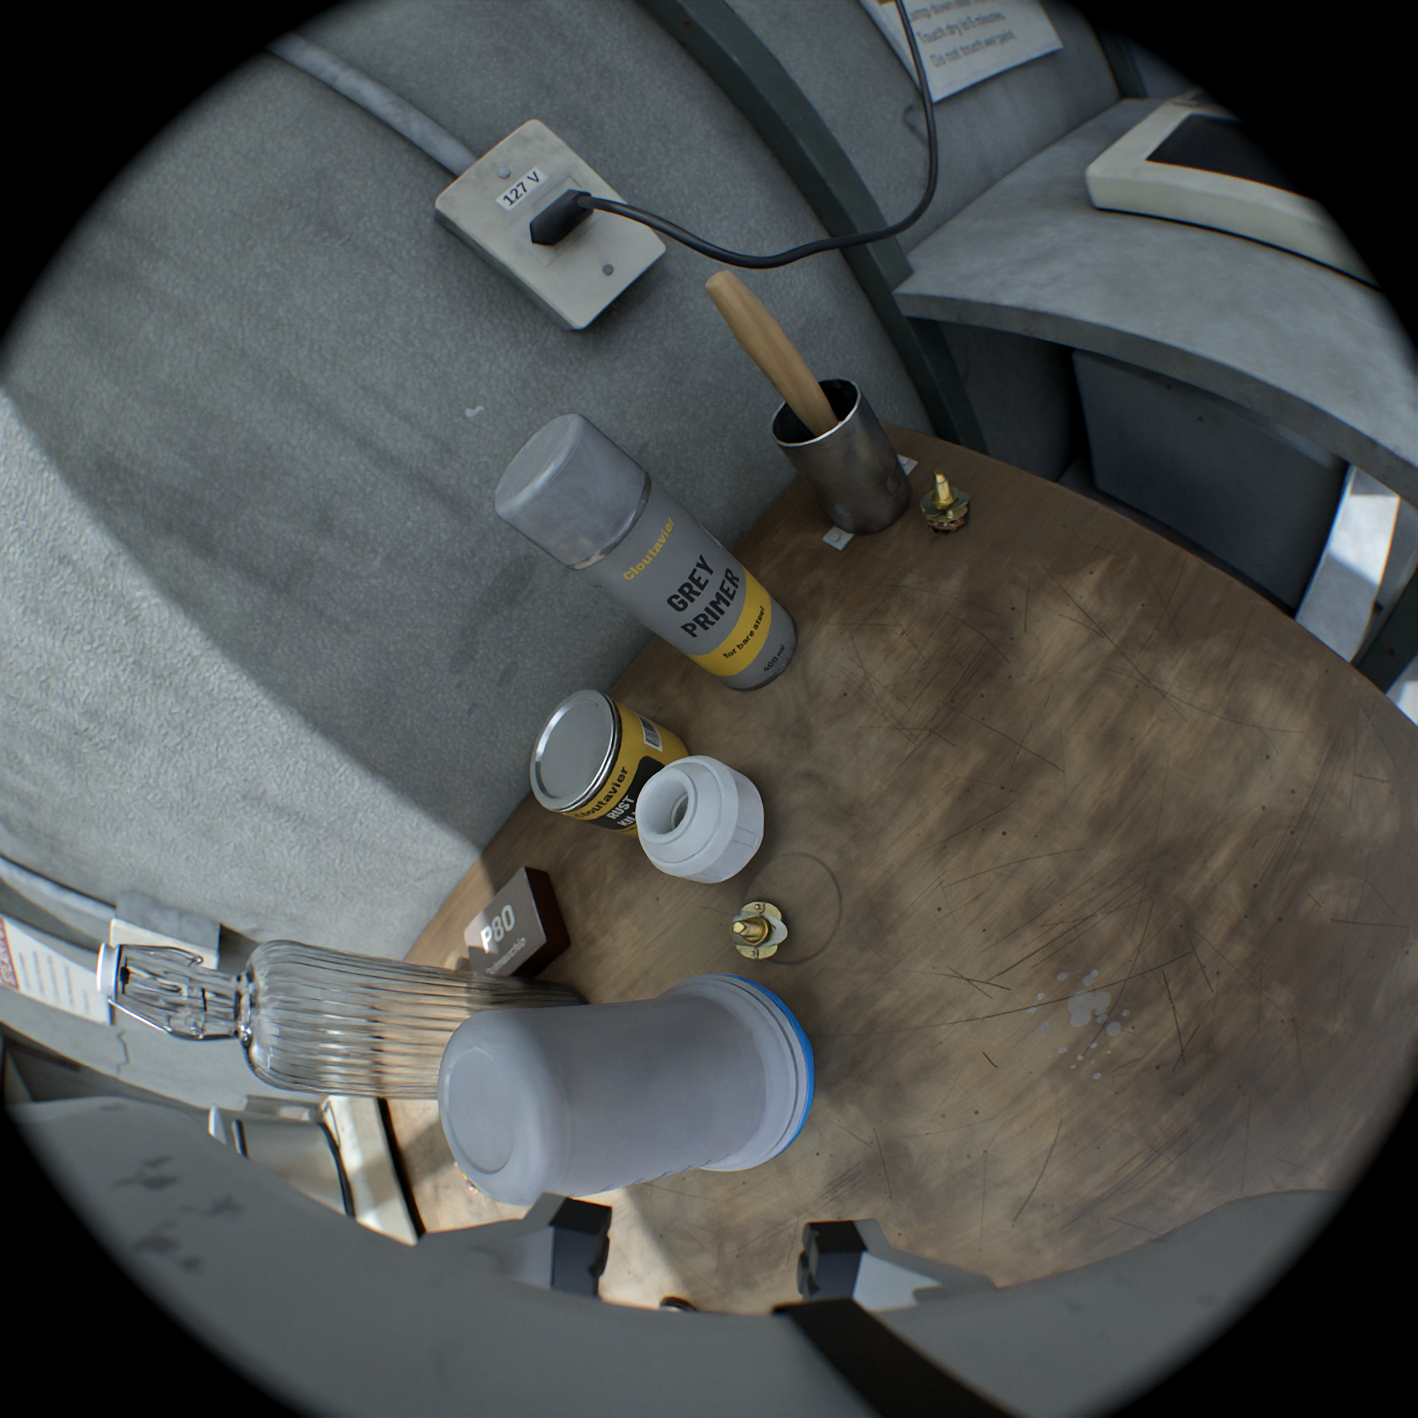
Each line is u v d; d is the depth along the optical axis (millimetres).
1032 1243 142
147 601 226
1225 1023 138
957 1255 158
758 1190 229
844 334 365
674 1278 224
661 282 287
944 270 296
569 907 395
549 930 371
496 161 169
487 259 225
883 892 265
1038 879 220
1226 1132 114
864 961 256
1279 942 134
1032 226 259
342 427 249
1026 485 292
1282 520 296
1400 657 137
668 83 189
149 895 315
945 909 242
